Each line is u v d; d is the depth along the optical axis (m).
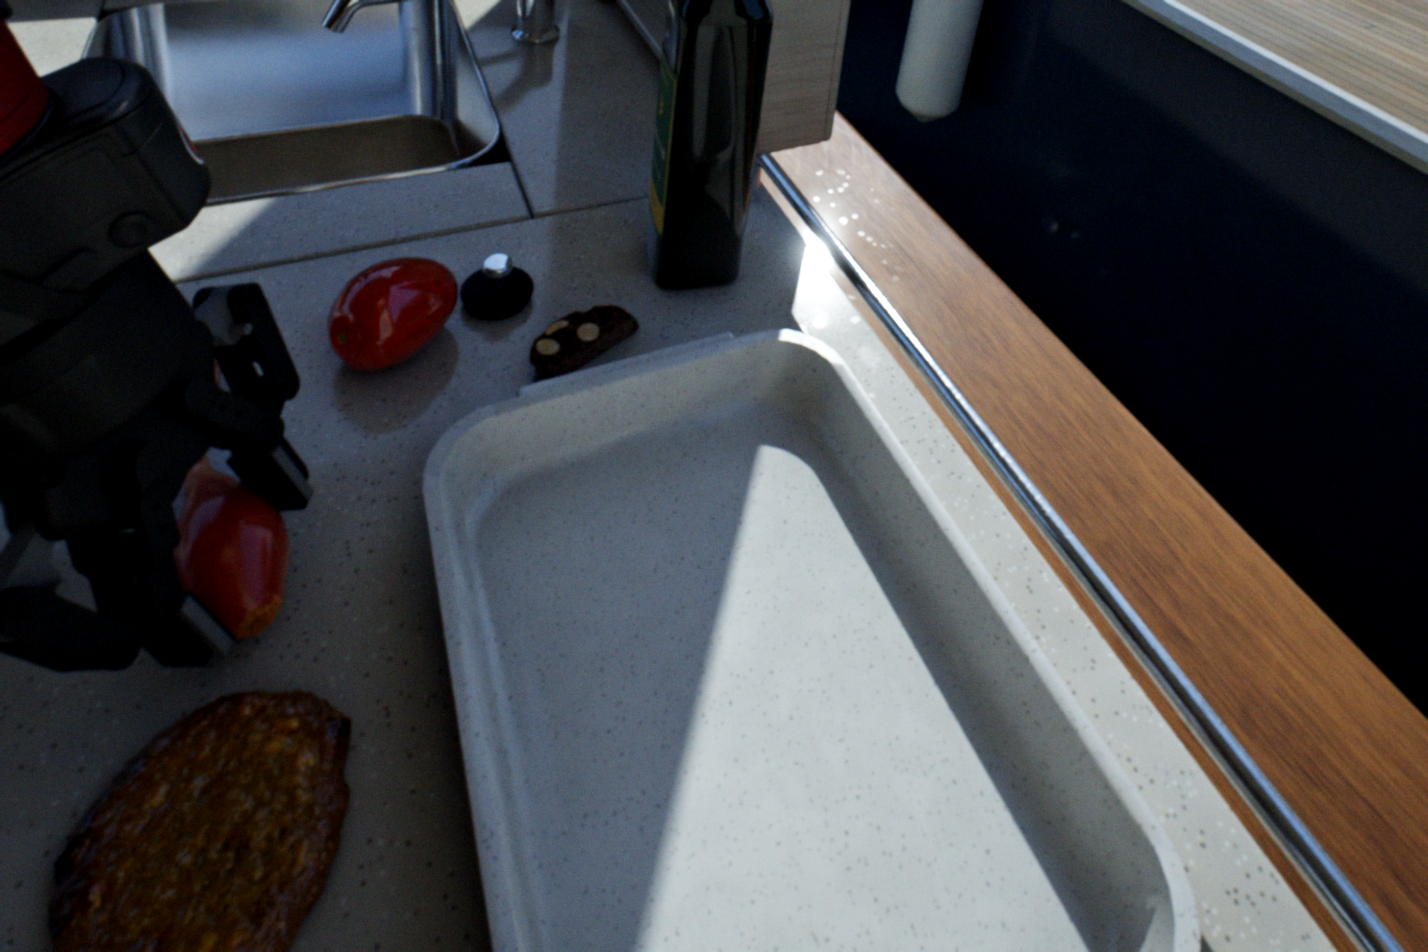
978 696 0.389
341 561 0.412
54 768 0.331
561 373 0.517
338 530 0.424
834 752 0.364
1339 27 2.550
